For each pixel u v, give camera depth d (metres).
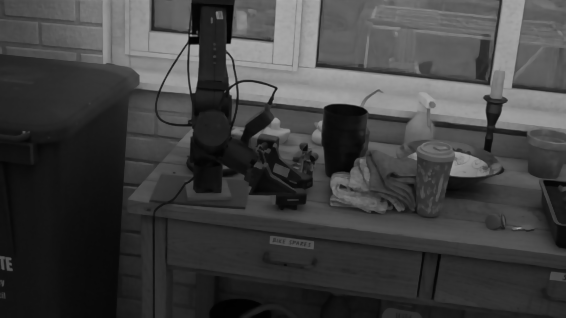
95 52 2.122
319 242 1.580
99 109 1.725
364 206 1.608
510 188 1.788
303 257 1.598
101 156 1.852
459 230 1.559
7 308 1.746
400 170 1.628
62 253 1.707
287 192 1.426
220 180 1.634
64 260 1.724
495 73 1.811
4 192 1.609
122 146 1.994
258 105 2.072
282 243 1.595
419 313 2.020
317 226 1.553
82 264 1.843
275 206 1.618
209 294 2.217
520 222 1.611
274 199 1.586
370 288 1.595
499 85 1.815
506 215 1.641
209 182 1.618
